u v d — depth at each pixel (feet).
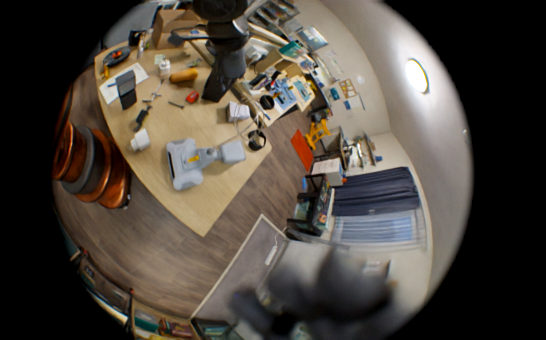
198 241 3.087
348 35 3.675
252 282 4.007
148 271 1.657
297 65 3.258
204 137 1.407
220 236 3.629
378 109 7.136
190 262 2.704
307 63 3.101
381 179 5.433
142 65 0.663
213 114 1.521
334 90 8.311
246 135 1.892
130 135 0.751
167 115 1.071
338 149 11.314
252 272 4.139
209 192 1.371
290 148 7.323
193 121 1.312
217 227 3.629
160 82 0.947
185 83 1.215
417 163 3.344
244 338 1.548
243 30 0.295
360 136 9.956
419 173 3.170
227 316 2.624
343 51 5.275
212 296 2.698
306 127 9.844
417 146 3.038
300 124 9.057
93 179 0.526
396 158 5.624
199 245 3.073
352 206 6.154
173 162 1.041
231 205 4.137
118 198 1.280
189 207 1.173
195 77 1.219
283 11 3.934
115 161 1.059
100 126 1.123
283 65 2.669
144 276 1.477
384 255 2.821
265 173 5.519
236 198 4.322
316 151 10.520
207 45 1.214
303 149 8.551
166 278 1.964
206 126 1.436
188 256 2.728
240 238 4.132
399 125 5.008
